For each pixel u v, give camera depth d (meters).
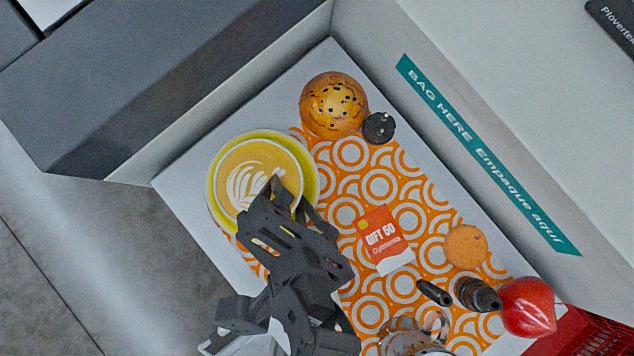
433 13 0.400
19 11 0.404
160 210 1.213
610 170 0.386
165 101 0.441
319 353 0.318
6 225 1.205
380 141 0.522
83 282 1.190
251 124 0.591
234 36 0.428
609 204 0.383
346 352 0.336
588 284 0.489
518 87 0.393
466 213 0.580
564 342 1.084
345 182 0.580
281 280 0.405
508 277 0.568
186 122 0.536
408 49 0.461
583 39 0.399
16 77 0.391
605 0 0.374
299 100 0.548
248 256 0.568
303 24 0.537
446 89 0.452
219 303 0.432
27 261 1.195
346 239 0.572
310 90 0.532
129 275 1.193
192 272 1.195
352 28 0.550
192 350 1.173
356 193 0.578
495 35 0.399
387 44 0.496
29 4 0.399
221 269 0.570
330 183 0.579
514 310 0.503
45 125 0.387
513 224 0.553
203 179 0.583
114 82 0.391
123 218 1.210
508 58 0.396
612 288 0.447
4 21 0.397
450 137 0.530
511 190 0.488
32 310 1.181
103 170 0.475
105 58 0.394
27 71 0.392
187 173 0.583
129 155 0.493
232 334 1.179
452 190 0.583
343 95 0.512
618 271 0.403
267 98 0.595
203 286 1.192
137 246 1.202
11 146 1.229
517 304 0.502
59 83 0.391
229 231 0.550
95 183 1.219
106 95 0.390
